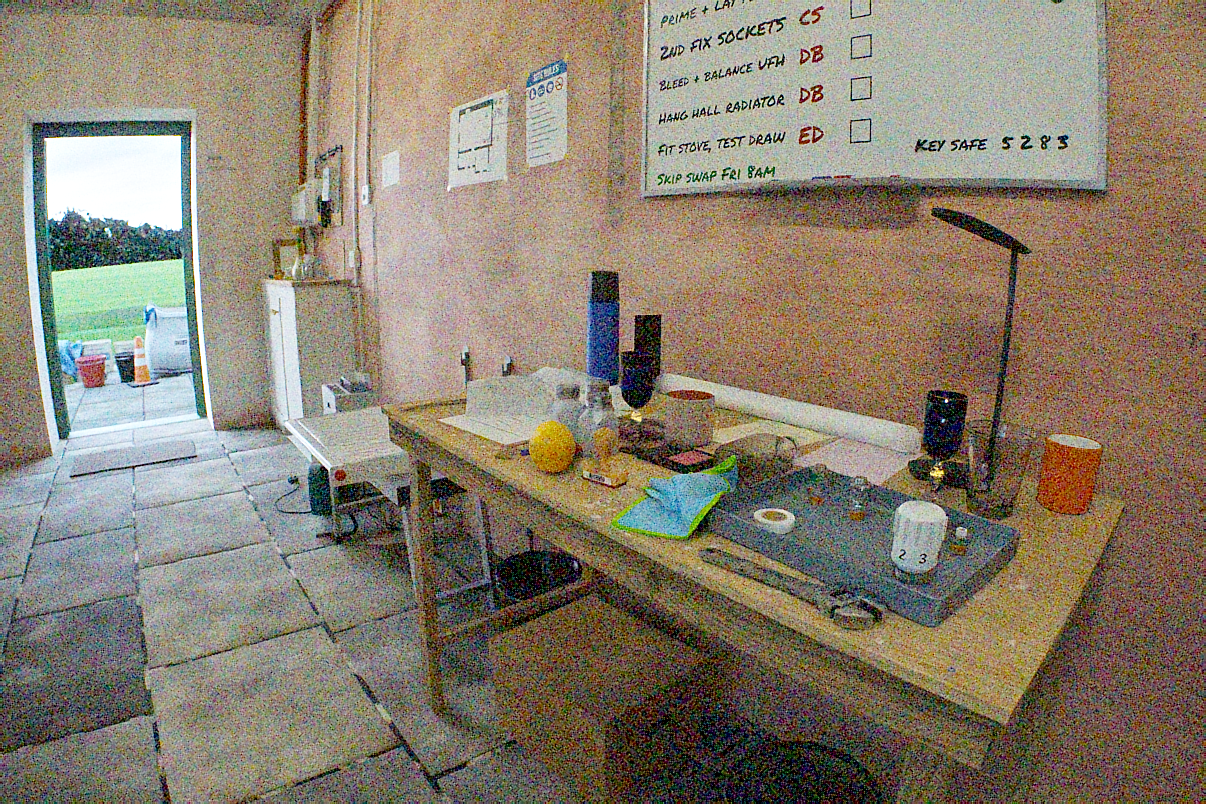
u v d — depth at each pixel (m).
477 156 2.091
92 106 2.927
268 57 3.567
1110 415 0.820
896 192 1.040
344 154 3.185
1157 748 0.773
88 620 1.645
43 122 3.000
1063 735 0.900
